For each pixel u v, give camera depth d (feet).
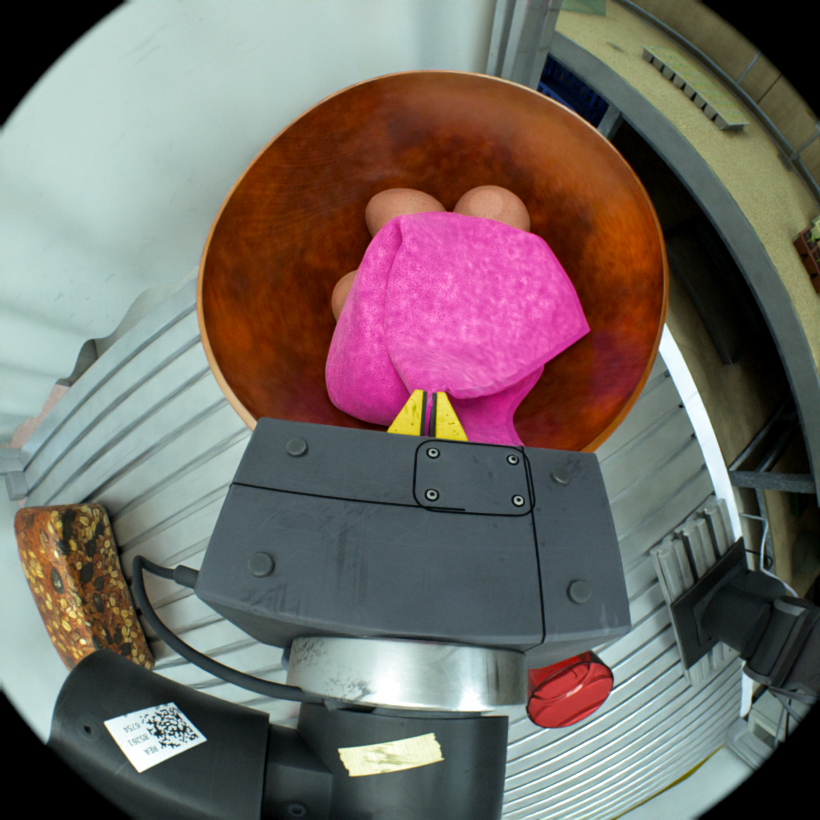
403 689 0.196
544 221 0.890
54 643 0.707
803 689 0.276
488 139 0.807
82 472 1.195
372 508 0.301
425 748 0.174
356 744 0.177
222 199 1.037
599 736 1.012
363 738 0.180
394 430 0.462
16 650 0.610
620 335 0.723
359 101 0.702
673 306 3.486
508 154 0.822
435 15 0.632
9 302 0.628
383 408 0.718
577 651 0.279
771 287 1.670
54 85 0.213
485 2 0.588
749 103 1.731
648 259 0.660
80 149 0.455
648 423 1.133
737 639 0.697
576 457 0.356
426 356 0.626
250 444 0.334
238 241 0.733
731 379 3.398
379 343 0.692
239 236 0.732
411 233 0.639
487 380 0.634
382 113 0.753
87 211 0.640
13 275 0.574
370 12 0.549
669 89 1.780
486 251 0.738
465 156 0.867
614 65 1.797
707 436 1.132
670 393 1.140
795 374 1.731
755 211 1.655
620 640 1.063
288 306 0.870
